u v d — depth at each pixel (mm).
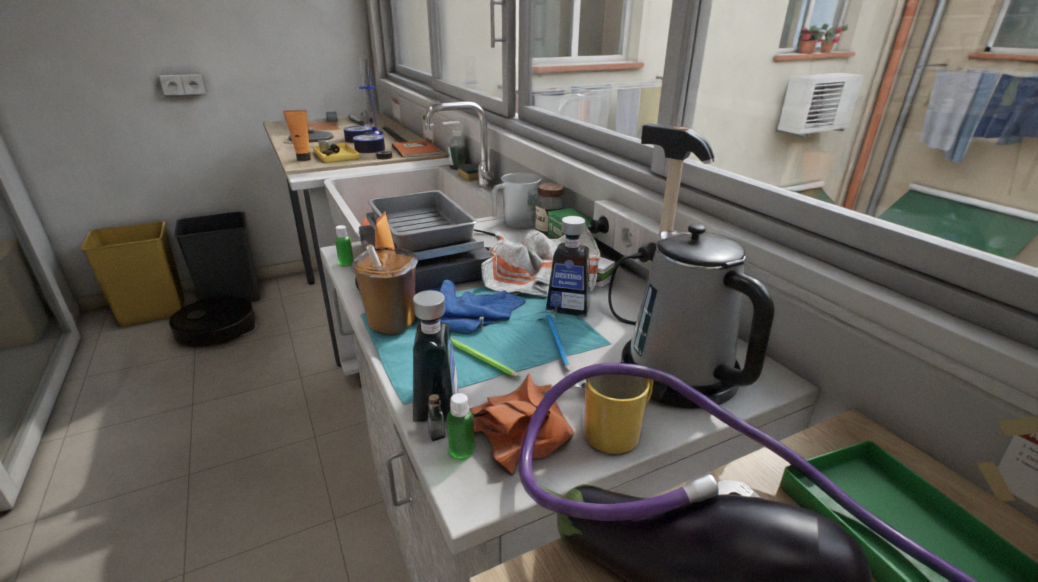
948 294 681
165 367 2349
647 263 1074
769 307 667
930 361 673
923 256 707
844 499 609
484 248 1166
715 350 754
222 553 1558
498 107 1745
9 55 2270
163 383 2250
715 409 671
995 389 618
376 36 2757
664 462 715
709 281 713
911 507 626
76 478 1802
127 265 2526
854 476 666
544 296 1068
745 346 925
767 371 862
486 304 1029
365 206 1881
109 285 2531
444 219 1236
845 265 793
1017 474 622
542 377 843
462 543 598
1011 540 594
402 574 1501
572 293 985
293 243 3107
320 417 2069
